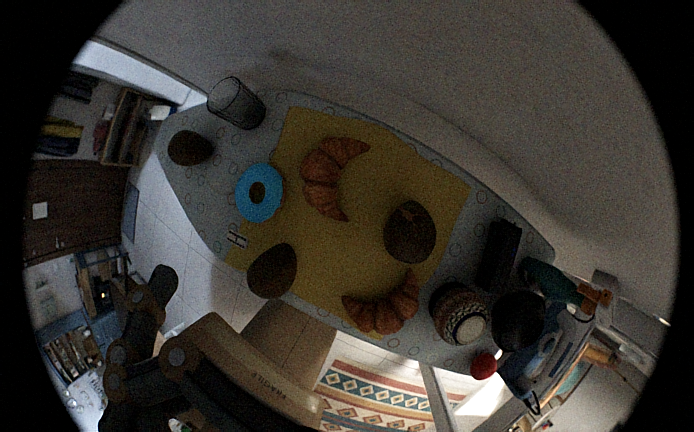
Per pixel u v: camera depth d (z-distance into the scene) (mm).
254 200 314
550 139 129
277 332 413
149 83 654
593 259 222
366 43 157
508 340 246
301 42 186
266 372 274
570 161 126
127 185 1306
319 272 339
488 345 340
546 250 296
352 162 305
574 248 273
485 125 198
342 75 251
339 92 316
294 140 305
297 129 301
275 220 330
